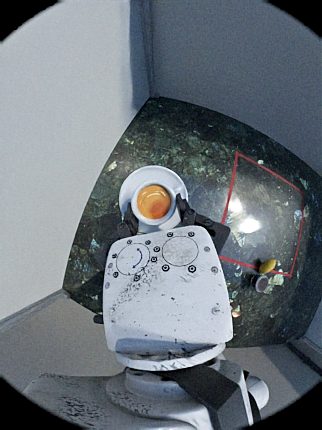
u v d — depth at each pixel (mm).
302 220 485
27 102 126
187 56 328
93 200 512
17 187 189
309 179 526
